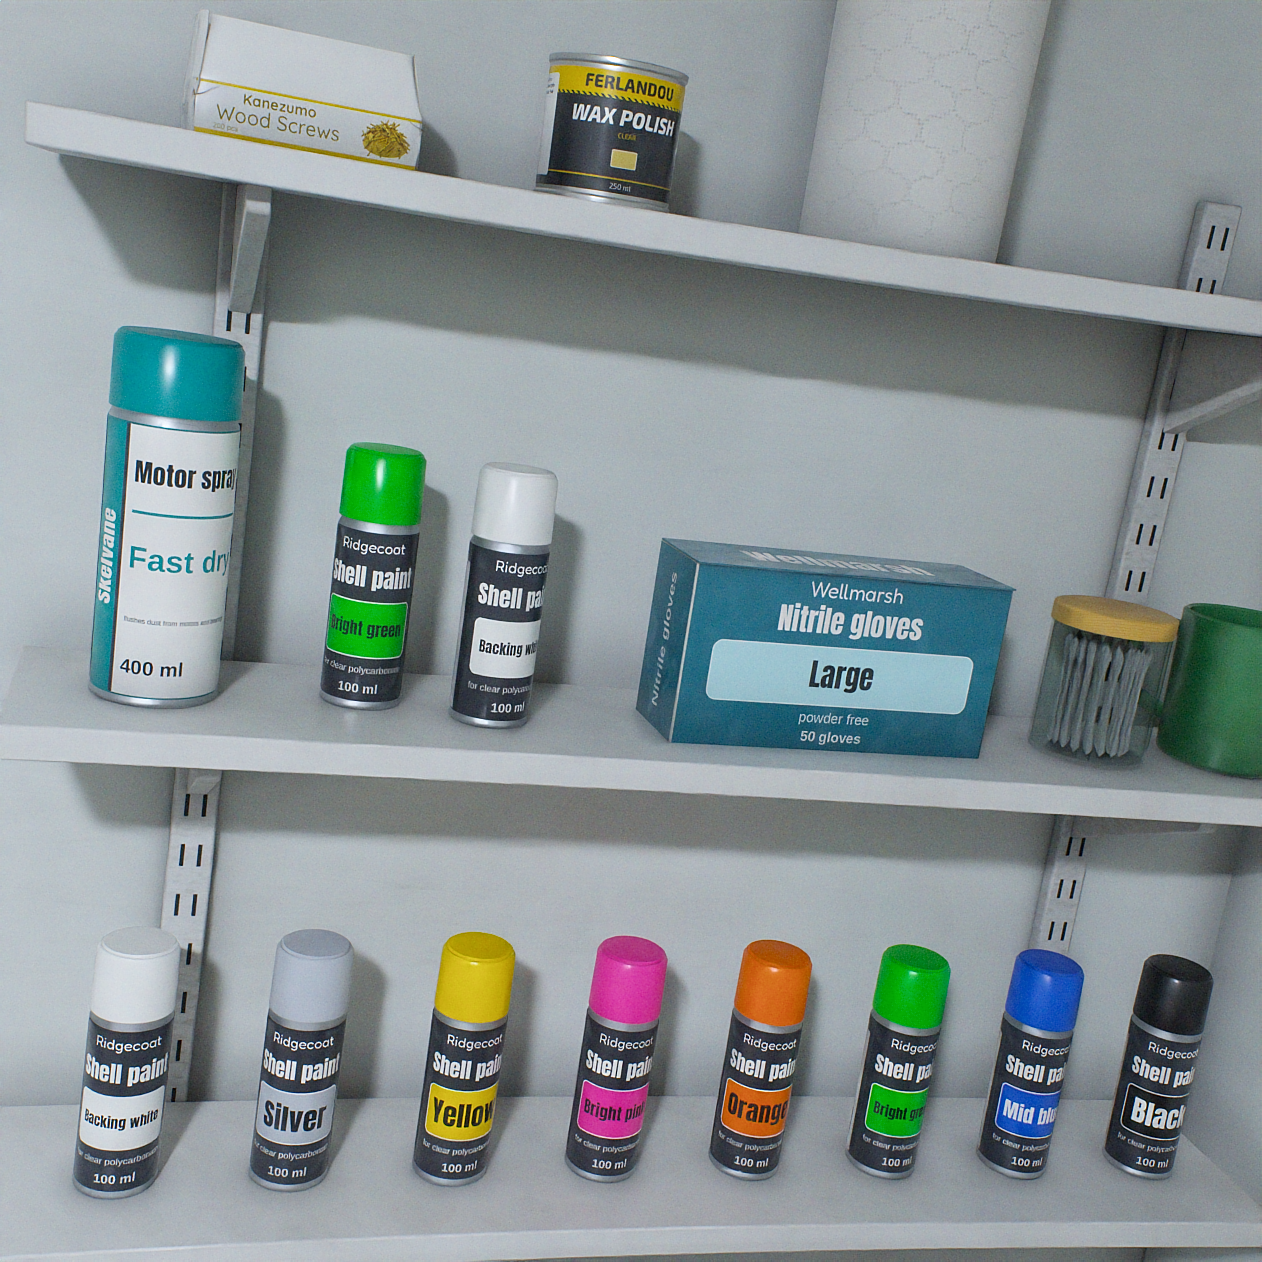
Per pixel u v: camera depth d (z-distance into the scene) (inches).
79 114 28.32
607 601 39.77
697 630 35.25
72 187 34.39
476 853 40.60
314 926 39.99
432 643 38.90
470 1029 36.74
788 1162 40.83
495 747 33.54
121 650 32.53
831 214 34.20
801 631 36.00
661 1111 42.29
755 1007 38.83
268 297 35.91
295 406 36.65
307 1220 35.69
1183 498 43.20
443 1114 37.23
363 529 33.87
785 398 39.62
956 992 45.42
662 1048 43.45
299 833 39.27
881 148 33.35
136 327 32.43
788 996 38.68
